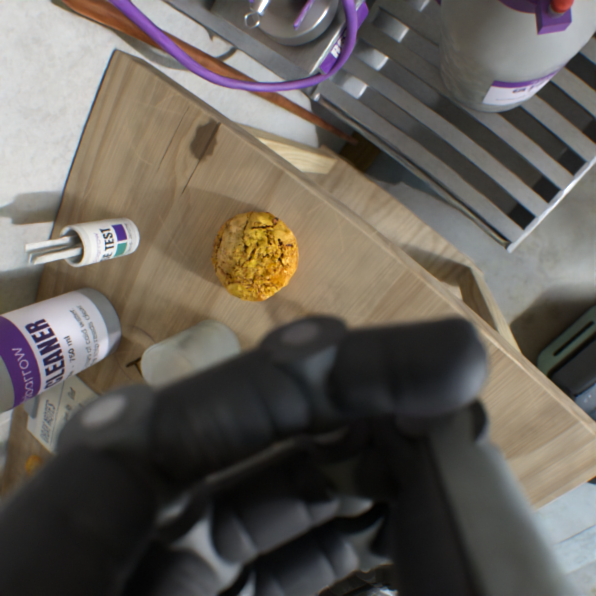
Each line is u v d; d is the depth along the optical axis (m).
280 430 0.055
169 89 0.270
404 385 0.052
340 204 0.277
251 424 0.053
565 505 1.172
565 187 0.535
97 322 0.337
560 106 0.650
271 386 0.055
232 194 0.281
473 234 1.021
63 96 0.271
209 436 0.051
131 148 0.299
